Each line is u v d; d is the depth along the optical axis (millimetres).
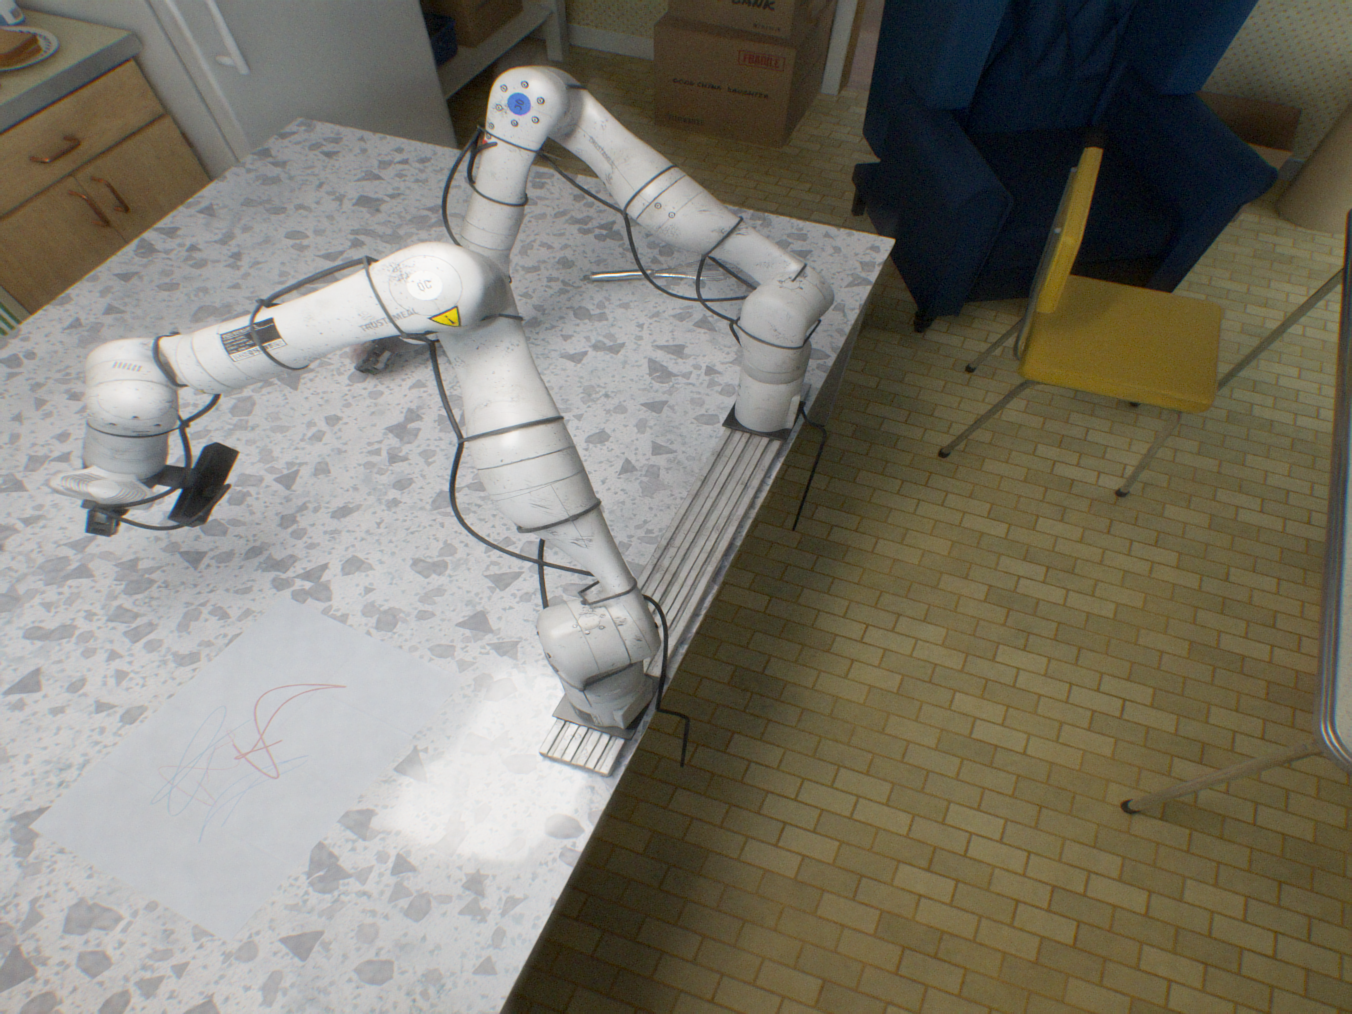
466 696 1136
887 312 2577
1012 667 1906
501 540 1281
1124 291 2010
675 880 1634
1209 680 1897
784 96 2872
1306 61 2678
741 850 1668
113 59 1735
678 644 1187
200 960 950
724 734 1803
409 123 2457
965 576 2042
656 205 1070
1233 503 2185
